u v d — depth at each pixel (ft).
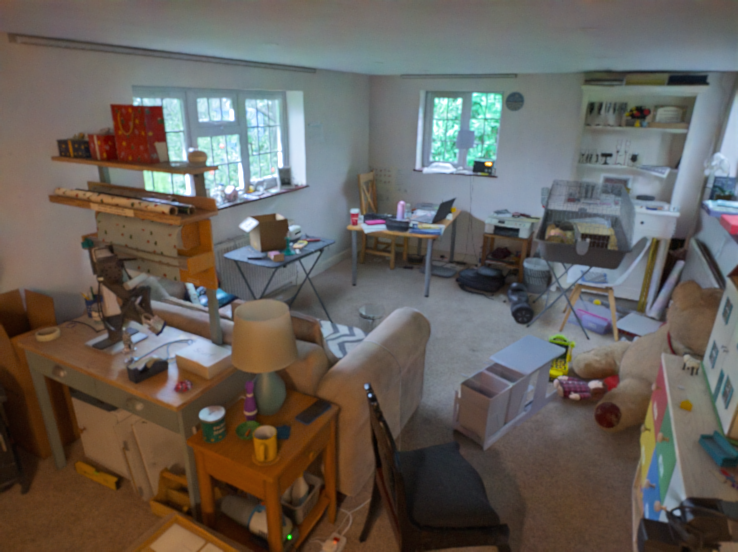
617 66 12.081
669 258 14.577
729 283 5.856
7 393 7.955
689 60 10.144
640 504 6.997
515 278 16.259
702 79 12.881
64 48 8.186
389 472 5.376
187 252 6.625
